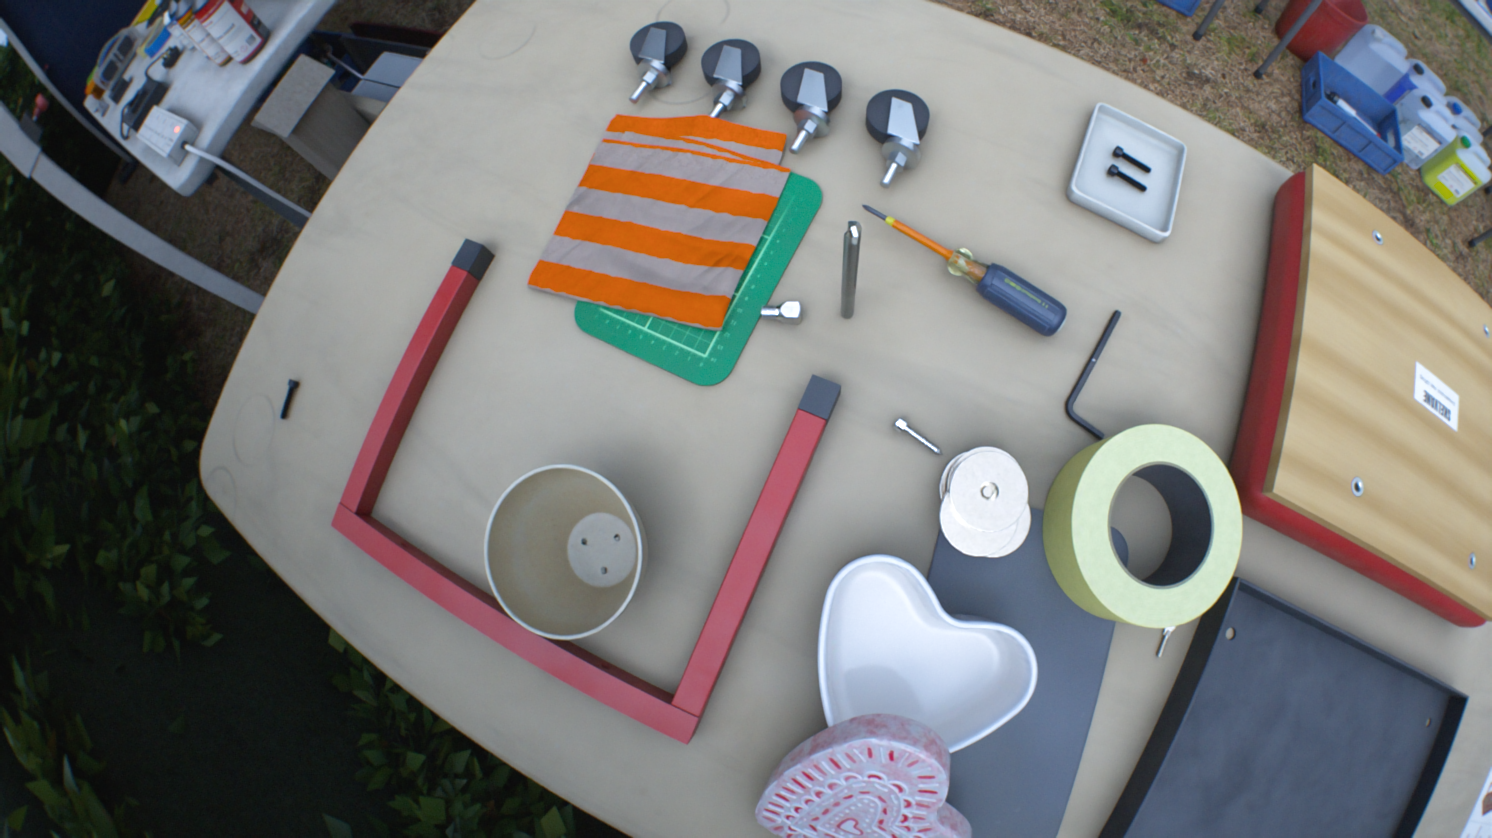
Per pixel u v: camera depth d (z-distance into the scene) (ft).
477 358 1.322
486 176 1.444
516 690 1.147
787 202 1.403
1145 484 1.260
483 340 1.333
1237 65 4.615
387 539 1.154
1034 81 1.518
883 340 1.333
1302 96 4.495
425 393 1.301
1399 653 1.142
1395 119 4.140
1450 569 1.005
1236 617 1.176
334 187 1.456
